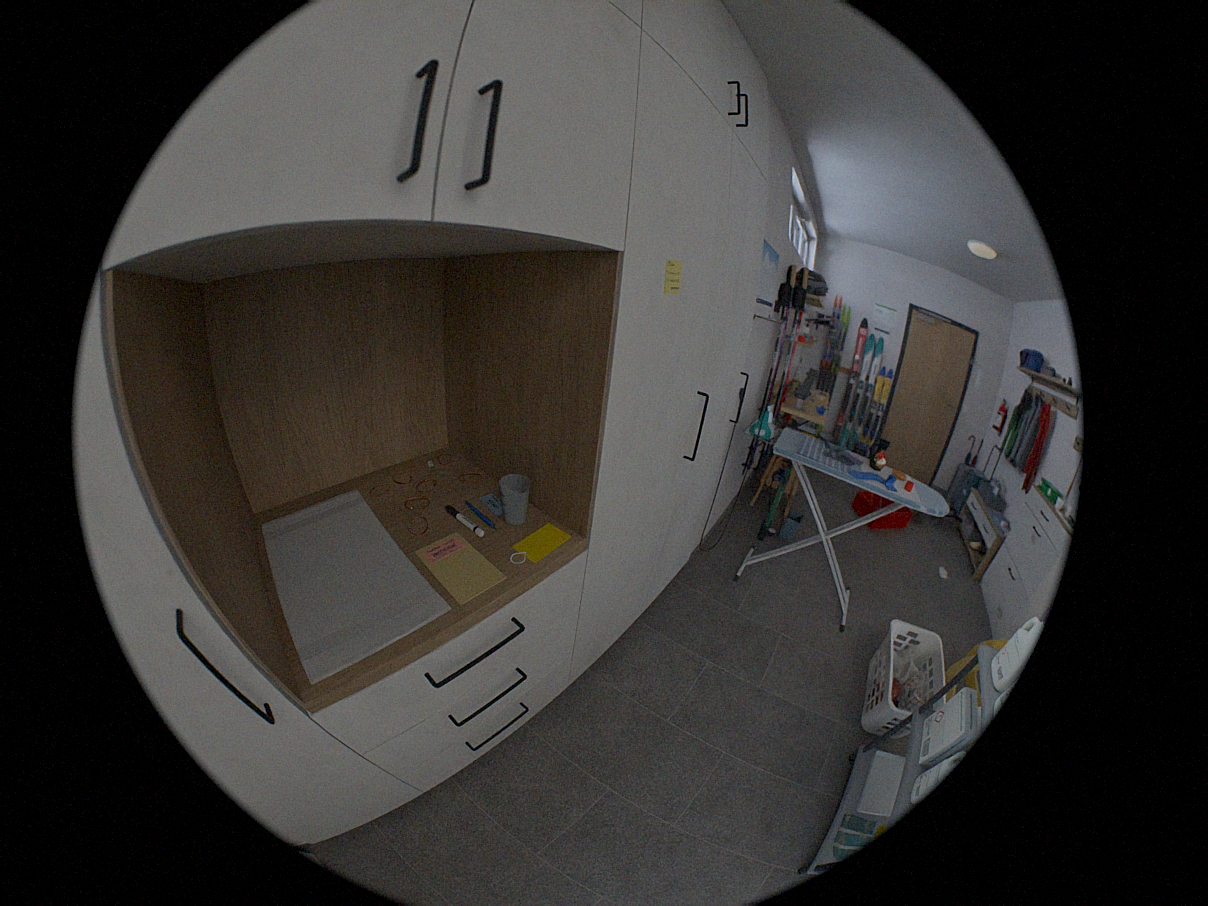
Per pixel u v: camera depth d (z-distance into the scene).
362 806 0.426
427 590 0.584
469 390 0.948
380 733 0.444
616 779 0.812
